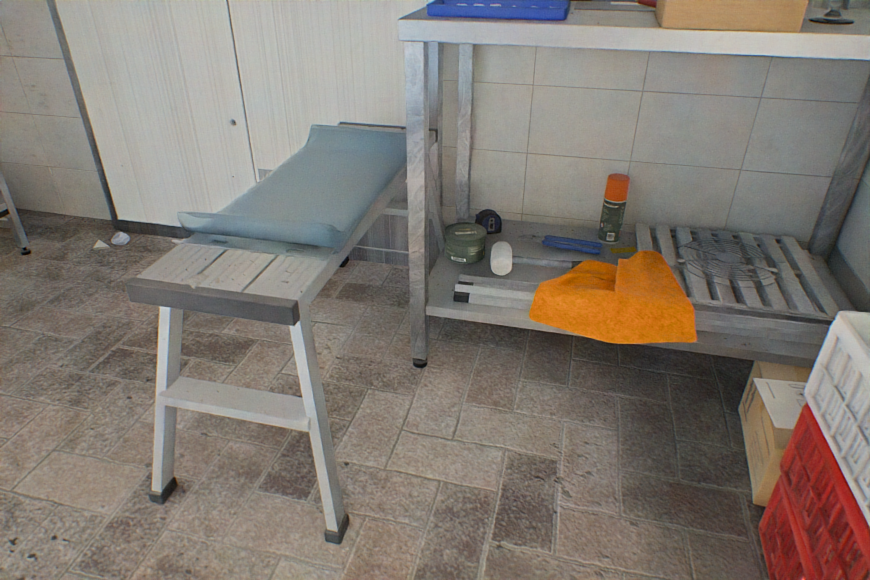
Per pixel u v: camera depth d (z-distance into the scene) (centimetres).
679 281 153.3
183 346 168.3
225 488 126.1
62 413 145.4
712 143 170.8
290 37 178.3
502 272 162.7
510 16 115.0
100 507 122.0
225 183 209.8
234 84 190.2
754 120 165.4
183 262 105.8
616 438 138.3
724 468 130.7
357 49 175.3
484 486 126.5
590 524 118.6
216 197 213.7
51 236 227.2
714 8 102.1
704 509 121.6
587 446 136.2
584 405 147.7
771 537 110.8
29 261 210.5
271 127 194.6
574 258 171.8
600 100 172.3
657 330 140.7
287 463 131.9
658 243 174.1
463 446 136.2
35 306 185.9
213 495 124.6
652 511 121.2
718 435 139.1
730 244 170.9
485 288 150.4
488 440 137.8
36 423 142.5
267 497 124.2
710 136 170.0
